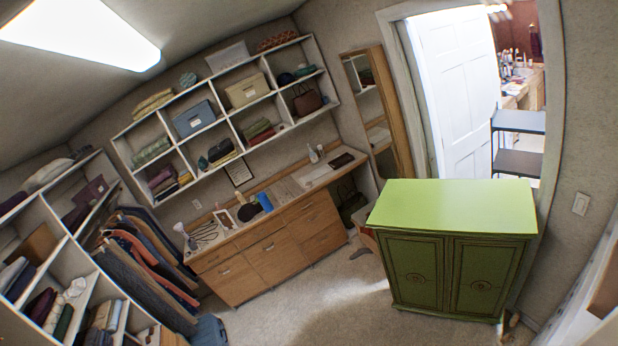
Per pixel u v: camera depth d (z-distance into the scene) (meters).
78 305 0.816
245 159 2.522
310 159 2.768
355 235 2.826
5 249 0.676
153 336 1.252
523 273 1.084
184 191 2.367
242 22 1.696
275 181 2.690
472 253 1.046
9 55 0.279
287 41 2.044
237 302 2.386
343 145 2.826
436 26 1.426
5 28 0.178
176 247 2.232
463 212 1.079
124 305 1.162
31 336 0.463
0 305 0.389
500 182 1.104
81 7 0.313
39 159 1.233
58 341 0.564
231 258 2.205
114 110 1.852
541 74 2.726
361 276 2.301
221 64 2.142
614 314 0.117
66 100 0.850
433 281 1.327
